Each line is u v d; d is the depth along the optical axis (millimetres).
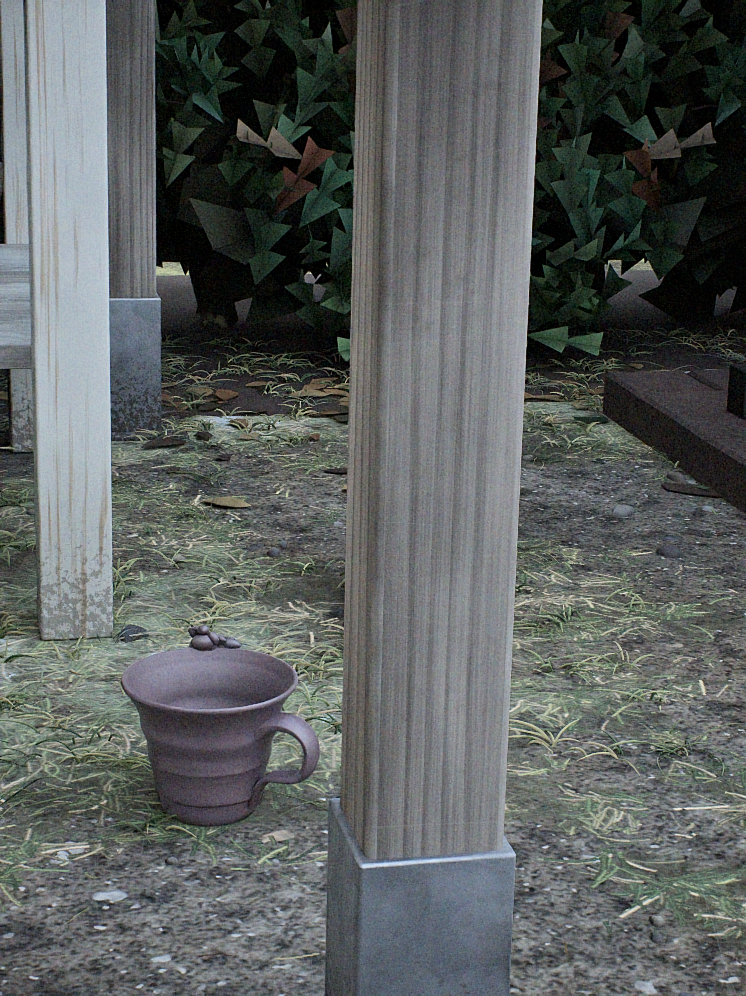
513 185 742
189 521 1796
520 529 1799
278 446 2076
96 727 1321
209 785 1160
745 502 1868
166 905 1079
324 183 2294
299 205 2472
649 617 1569
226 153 2495
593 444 2119
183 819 1176
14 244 1950
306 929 1056
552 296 2429
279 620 1540
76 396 1433
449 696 794
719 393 2153
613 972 1020
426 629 784
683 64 2390
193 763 1154
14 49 1910
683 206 2516
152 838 1159
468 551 779
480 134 734
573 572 1678
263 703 1141
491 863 815
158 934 1047
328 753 1288
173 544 1728
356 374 793
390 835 806
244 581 1632
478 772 807
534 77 733
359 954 814
